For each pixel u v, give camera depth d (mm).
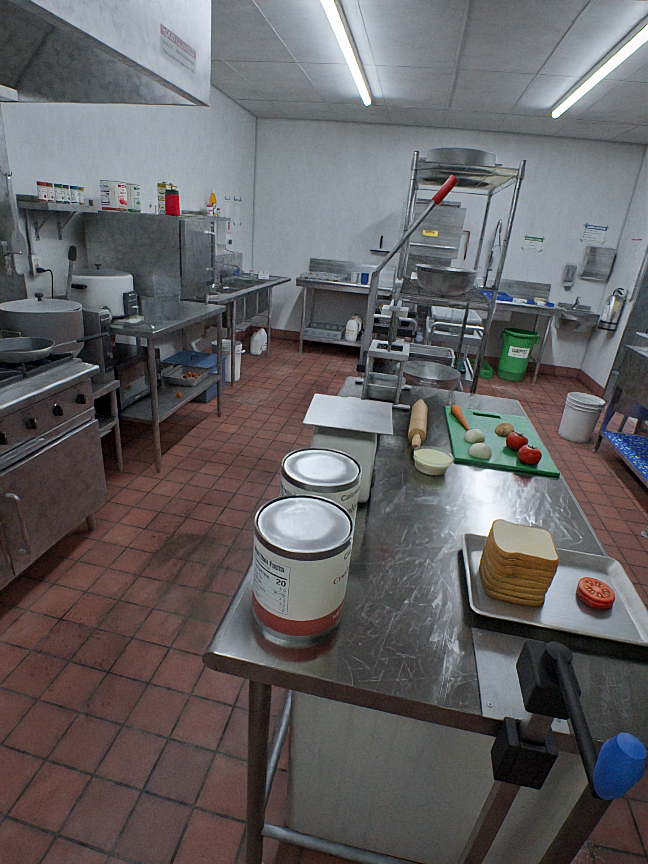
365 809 1047
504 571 813
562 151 5039
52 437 1874
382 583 865
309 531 708
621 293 4823
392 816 1039
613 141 4890
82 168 2871
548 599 855
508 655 728
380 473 1260
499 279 2000
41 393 1702
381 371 3653
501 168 1839
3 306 2115
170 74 1711
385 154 5404
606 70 2811
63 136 2671
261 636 730
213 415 3810
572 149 5012
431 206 1561
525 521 1100
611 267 5379
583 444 3911
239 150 5200
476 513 1115
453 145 5231
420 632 764
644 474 3003
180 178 4057
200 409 3905
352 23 2741
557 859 827
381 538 993
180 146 3964
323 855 1175
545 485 1275
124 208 2929
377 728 917
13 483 1674
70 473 1984
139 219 2798
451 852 1061
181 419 3682
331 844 982
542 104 3933
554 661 552
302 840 986
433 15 2535
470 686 676
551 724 575
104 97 2112
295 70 3705
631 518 2863
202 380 3495
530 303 5100
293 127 5483
